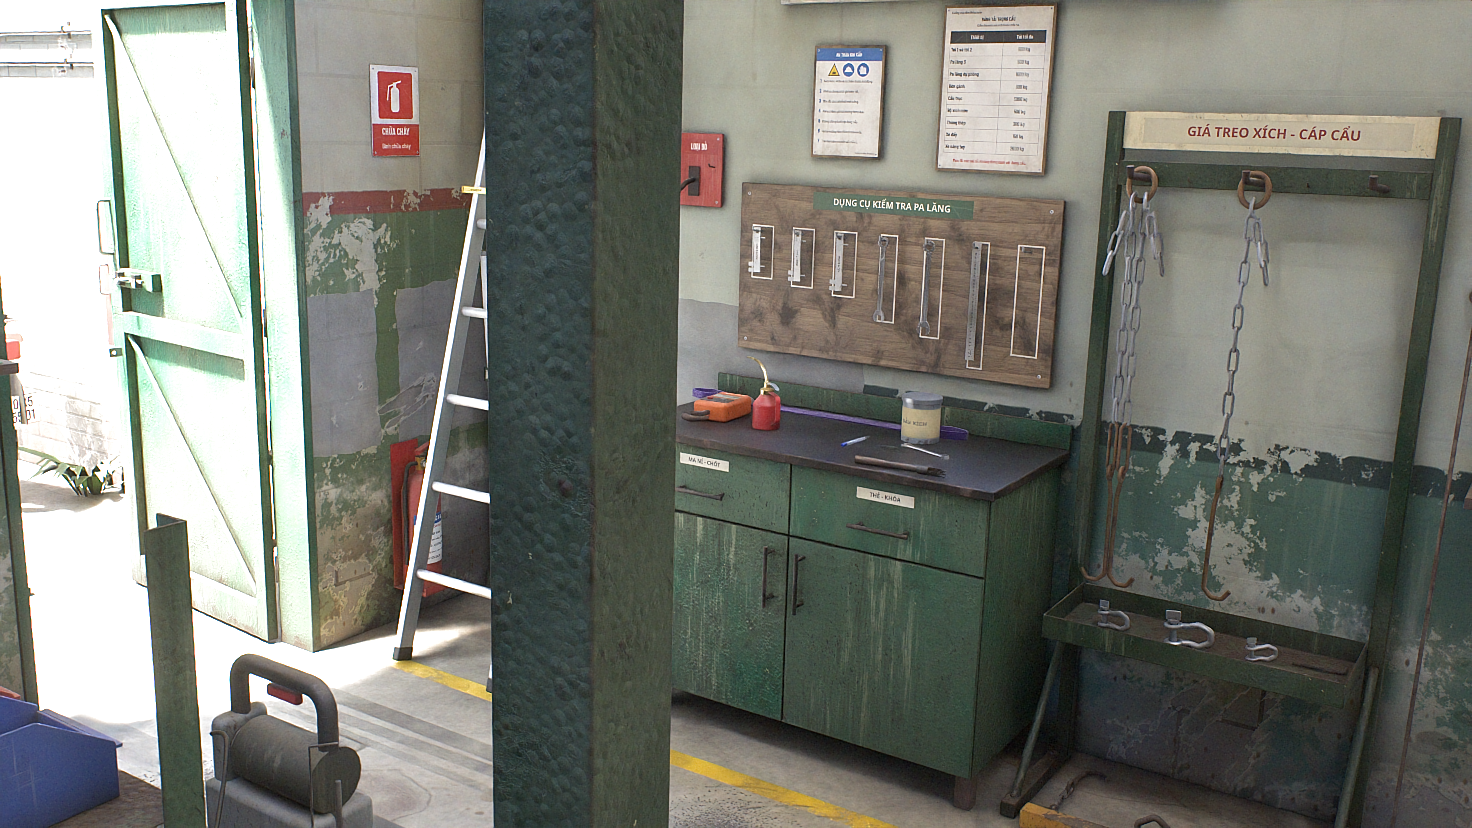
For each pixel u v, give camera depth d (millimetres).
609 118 702
